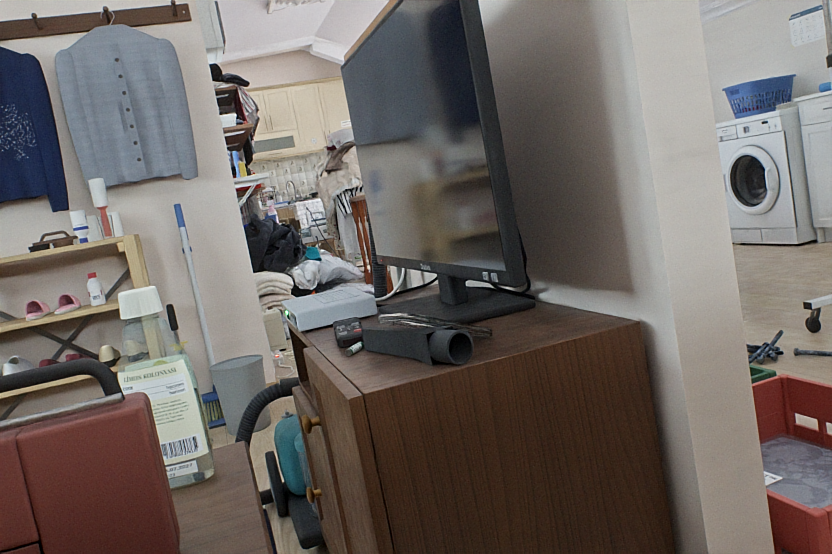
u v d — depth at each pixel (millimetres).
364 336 1060
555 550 919
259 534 570
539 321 1052
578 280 1108
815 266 3840
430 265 1230
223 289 3104
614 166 951
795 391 1445
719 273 912
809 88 4881
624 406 938
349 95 1526
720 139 4976
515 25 1131
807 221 4540
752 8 5204
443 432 866
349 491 1047
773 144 4545
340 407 902
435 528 869
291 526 1839
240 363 2852
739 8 5307
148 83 2887
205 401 2971
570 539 924
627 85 887
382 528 851
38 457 496
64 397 2942
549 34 1038
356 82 1447
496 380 884
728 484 932
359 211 5942
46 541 500
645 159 884
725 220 911
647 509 956
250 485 680
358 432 837
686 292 899
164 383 691
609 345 928
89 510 507
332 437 1109
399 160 1274
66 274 2923
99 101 2852
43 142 2780
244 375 2679
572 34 981
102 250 2958
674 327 898
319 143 10091
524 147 1189
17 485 493
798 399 1441
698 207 899
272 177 10232
